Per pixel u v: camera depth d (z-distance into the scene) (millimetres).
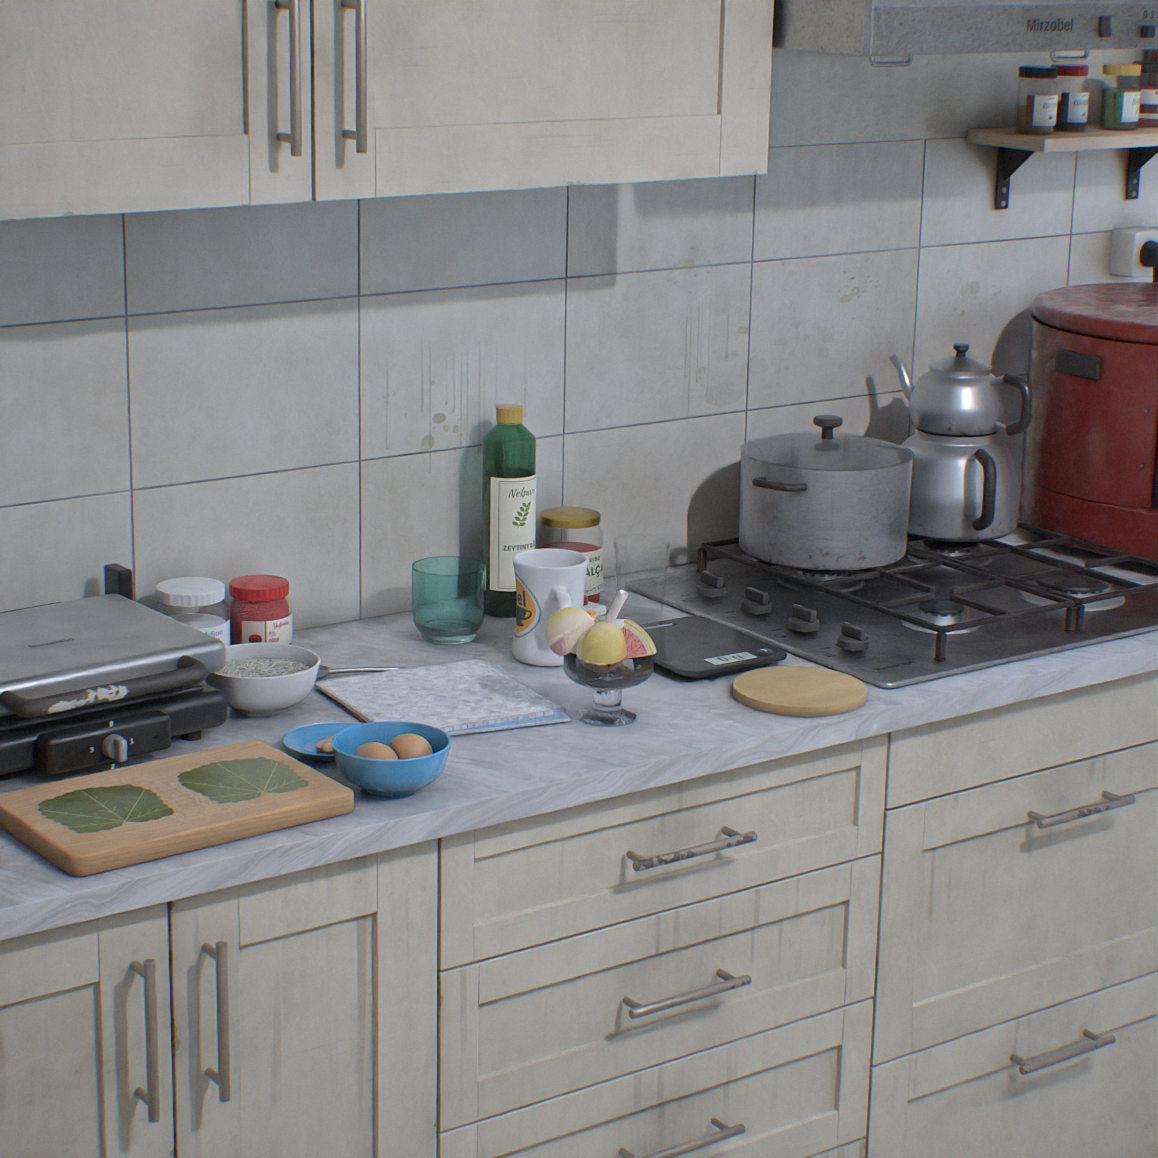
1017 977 3014
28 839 2288
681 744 2606
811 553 3096
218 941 2289
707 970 2715
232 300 2826
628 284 3152
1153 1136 3263
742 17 2743
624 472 3217
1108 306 3379
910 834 2844
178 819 2307
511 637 2970
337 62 2461
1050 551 3419
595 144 2666
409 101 2528
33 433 2720
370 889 2412
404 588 3056
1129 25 2903
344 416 2949
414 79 2526
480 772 2511
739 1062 2766
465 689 2743
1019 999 3026
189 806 2340
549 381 3113
